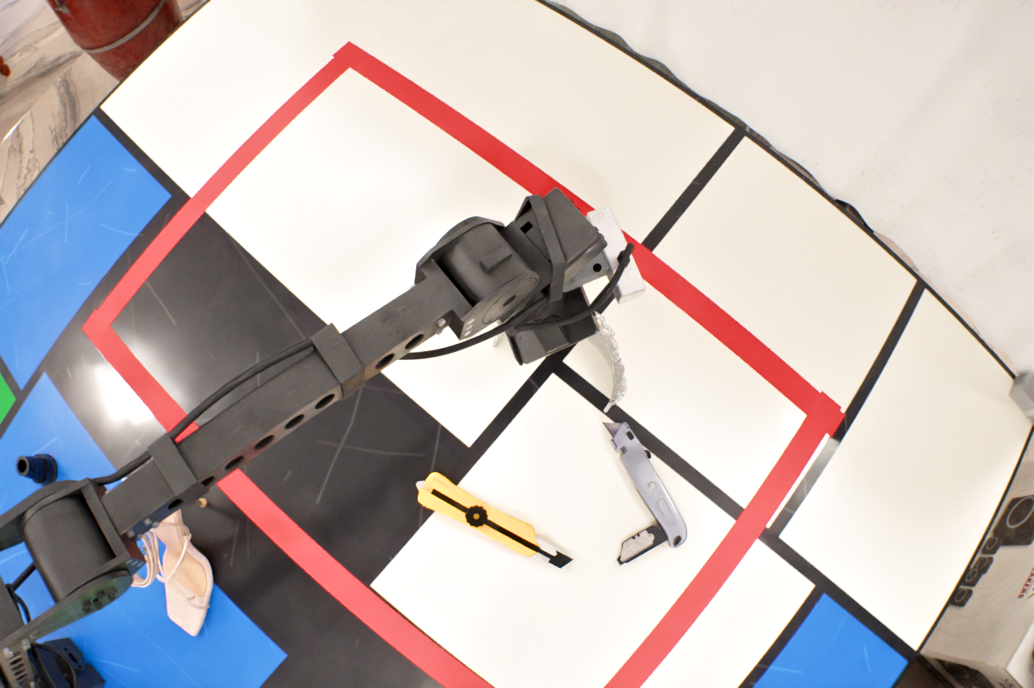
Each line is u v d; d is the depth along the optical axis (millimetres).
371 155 863
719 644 707
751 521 742
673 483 756
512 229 581
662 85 886
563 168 854
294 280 822
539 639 715
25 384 793
